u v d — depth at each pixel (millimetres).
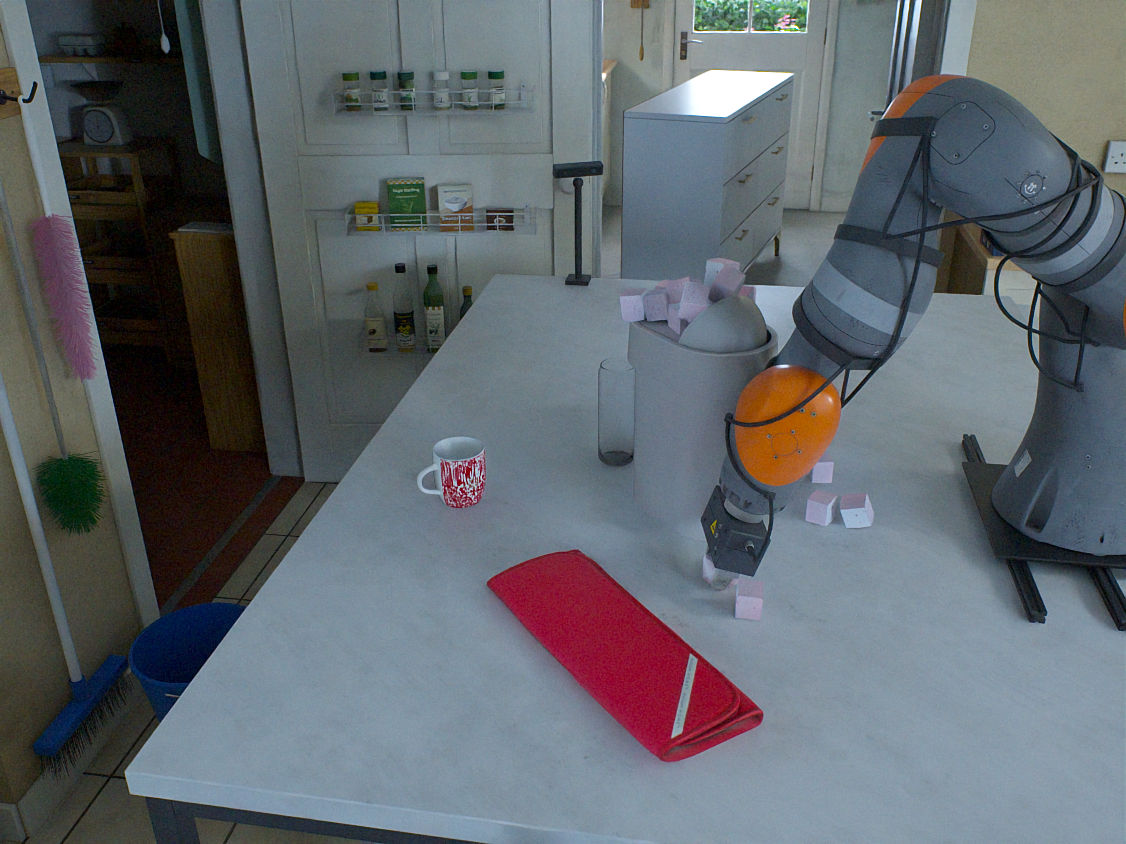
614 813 1086
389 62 2876
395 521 1620
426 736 1192
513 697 1250
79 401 2223
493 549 1544
